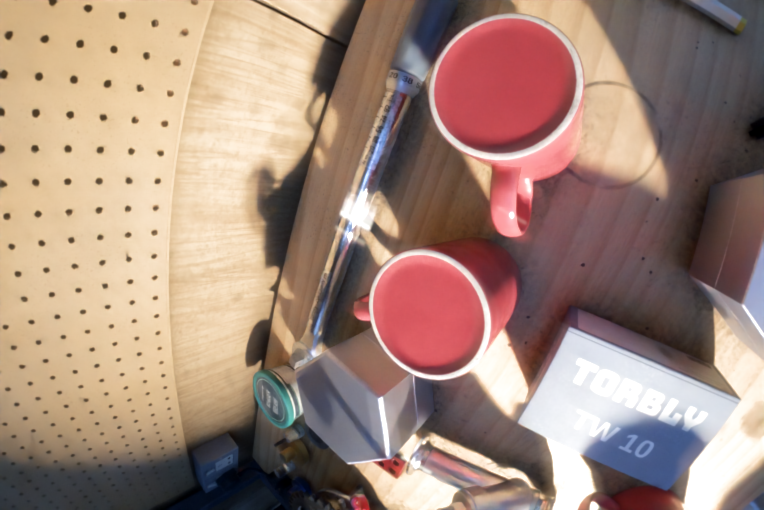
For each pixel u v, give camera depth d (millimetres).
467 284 151
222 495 498
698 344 147
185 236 277
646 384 135
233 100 247
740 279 88
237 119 261
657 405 130
